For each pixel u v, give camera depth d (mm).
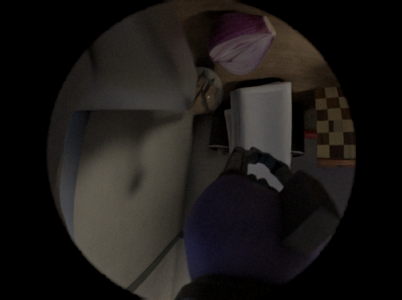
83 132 110
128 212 177
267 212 59
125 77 56
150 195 230
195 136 459
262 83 259
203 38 179
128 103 84
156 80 57
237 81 266
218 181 82
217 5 127
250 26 110
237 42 128
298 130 288
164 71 52
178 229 401
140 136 189
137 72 52
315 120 331
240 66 160
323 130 220
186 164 414
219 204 69
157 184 251
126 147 164
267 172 284
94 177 123
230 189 73
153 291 255
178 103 77
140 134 188
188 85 72
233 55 155
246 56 147
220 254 51
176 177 343
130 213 181
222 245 53
